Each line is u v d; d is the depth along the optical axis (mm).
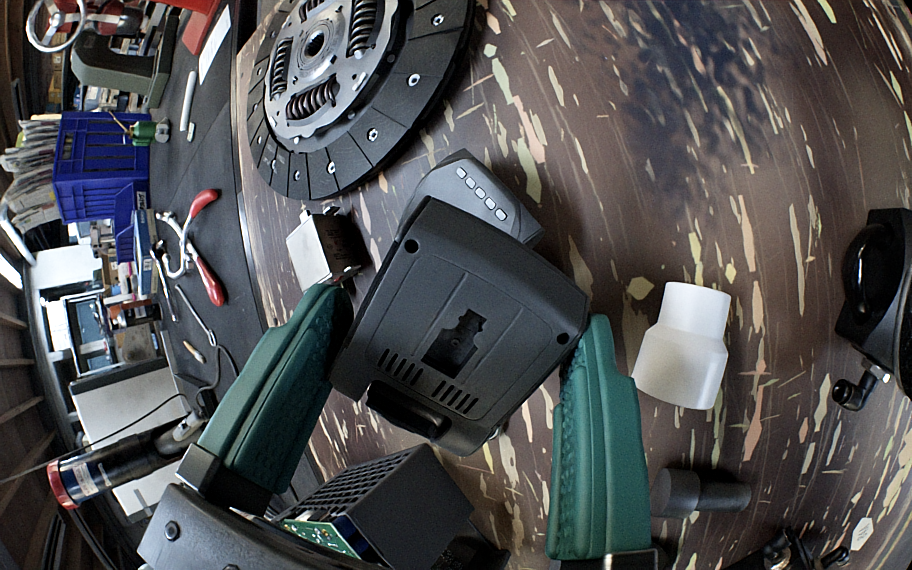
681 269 126
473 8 146
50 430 2127
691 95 104
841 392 63
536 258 87
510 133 161
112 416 624
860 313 53
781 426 95
